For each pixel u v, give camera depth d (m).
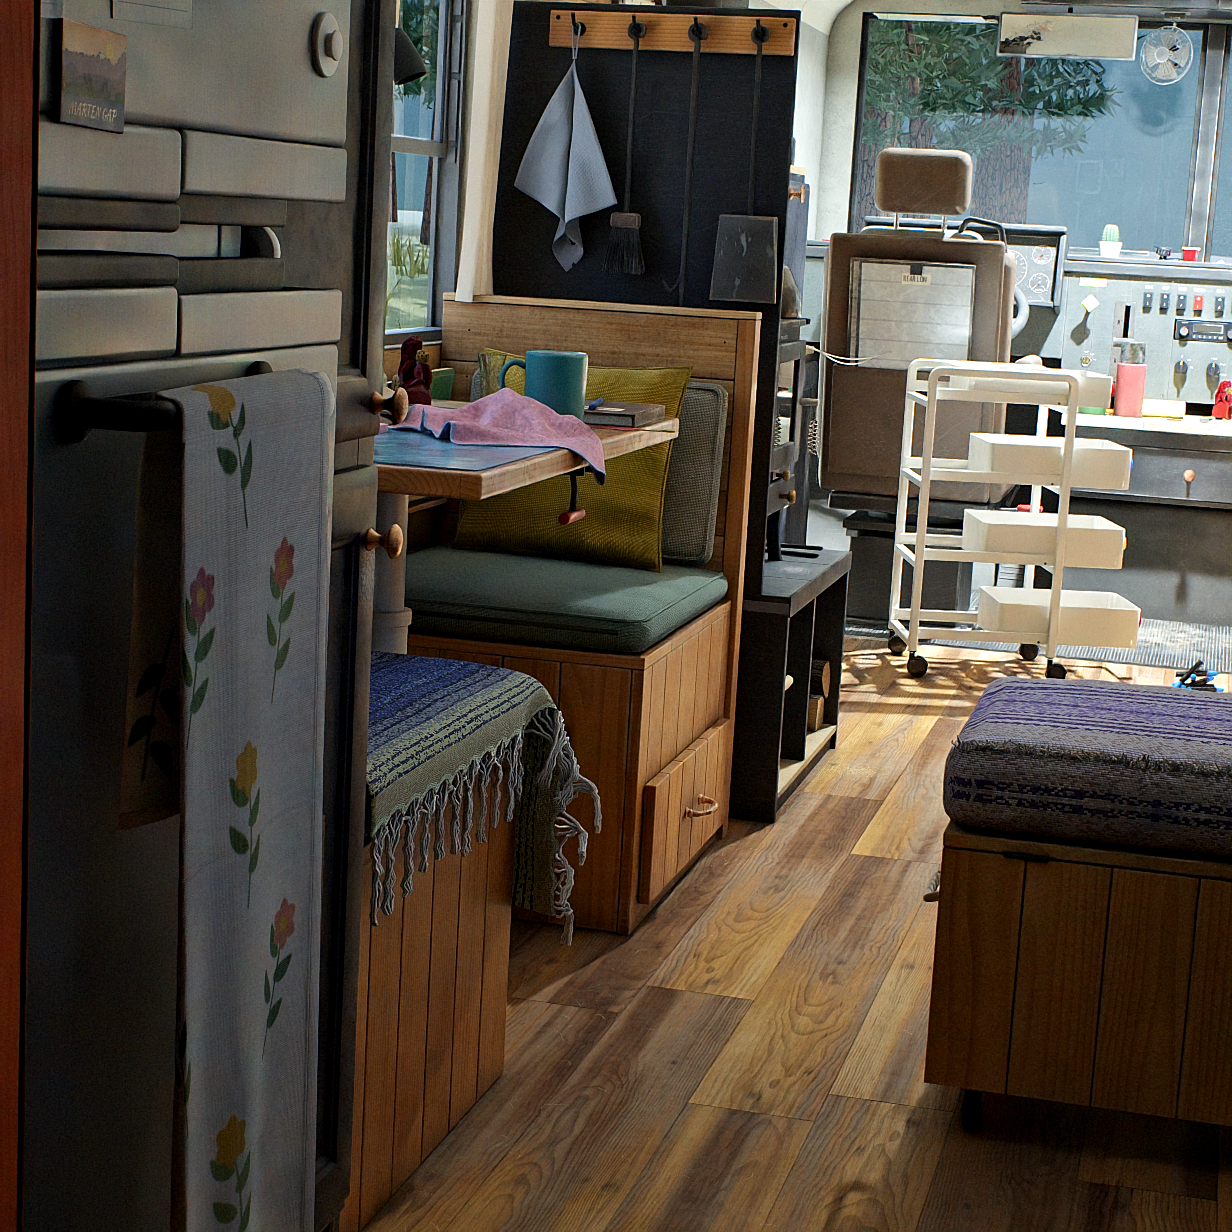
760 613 4.073
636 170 4.013
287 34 1.427
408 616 3.104
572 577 3.636
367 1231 2.383
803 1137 2.696
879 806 4.288
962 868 2.667
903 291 5.894
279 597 1.357
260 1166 1.414
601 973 3.244
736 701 4.107
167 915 1.380
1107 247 7.038
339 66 1.513
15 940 1.022
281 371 1.369
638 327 3.899
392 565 3.082
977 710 2.872
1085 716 2.786
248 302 1.409
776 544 4.492
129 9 1.224
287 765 1.394
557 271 4.074
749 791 4.125
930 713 5.160
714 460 3.842
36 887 1.218
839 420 6.041
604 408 3.325
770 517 4.476
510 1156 2.594
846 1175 2.593
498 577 3.588
